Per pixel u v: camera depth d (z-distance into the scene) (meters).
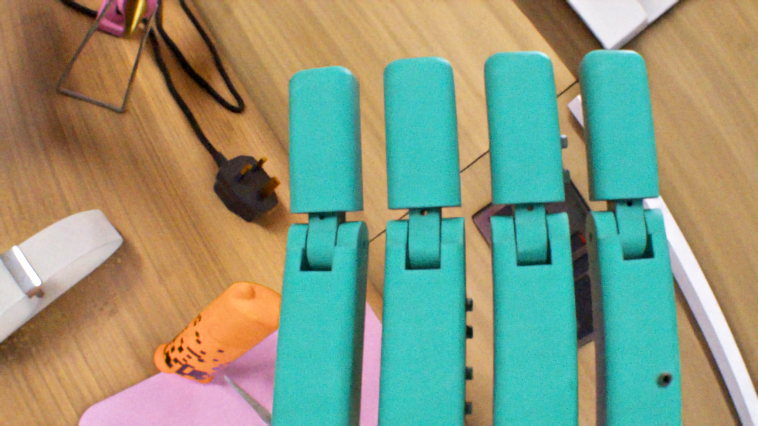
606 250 0.081
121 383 0.252
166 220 0.345
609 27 0.285
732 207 0.305
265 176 0.416
